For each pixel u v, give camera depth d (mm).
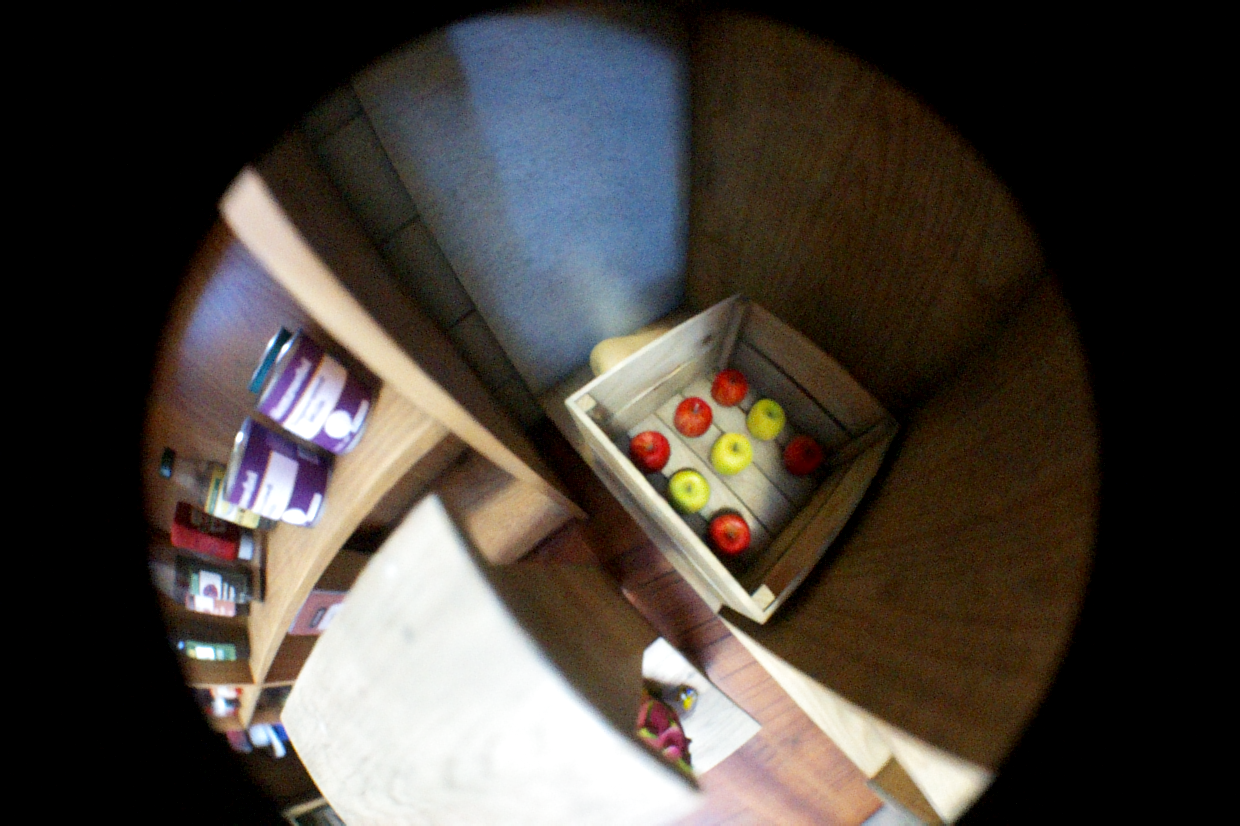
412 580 97
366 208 131
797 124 119
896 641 89
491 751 68
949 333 174
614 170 269
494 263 307
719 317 413
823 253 279
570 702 77
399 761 61
